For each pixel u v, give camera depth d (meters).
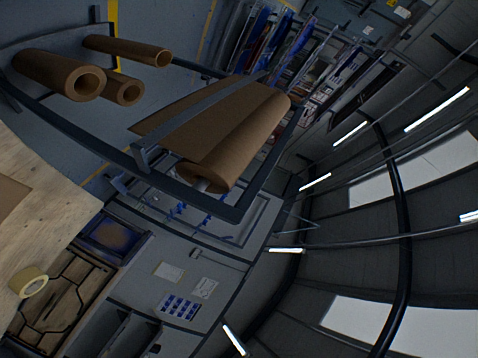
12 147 0.165
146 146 0.228
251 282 4.757
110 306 1.164
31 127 0.607
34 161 0.218
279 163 7.916
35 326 0.606
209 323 1.341
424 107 3.537
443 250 1.863
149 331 1.109
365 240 2.219
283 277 5.104
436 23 1.858
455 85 2.545
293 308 3.757
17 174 0.192
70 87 0.291
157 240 1.779
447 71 2.766
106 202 1.828
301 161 8.605
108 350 0.739
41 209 0.277
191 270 1.686
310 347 2.108
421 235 2.448
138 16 0.638
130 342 0.953
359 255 3.570
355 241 2.384
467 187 1.965
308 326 2.682
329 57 4.181
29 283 0.228
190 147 0.299
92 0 0.365
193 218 2.059
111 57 0.640
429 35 2.241
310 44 4.048
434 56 2.676
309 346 2.150
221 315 1.432
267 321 3.839
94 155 1.242
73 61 0.283
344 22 2.268
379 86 1.251
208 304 1.487
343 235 4.521
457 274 1.371
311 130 6.875
